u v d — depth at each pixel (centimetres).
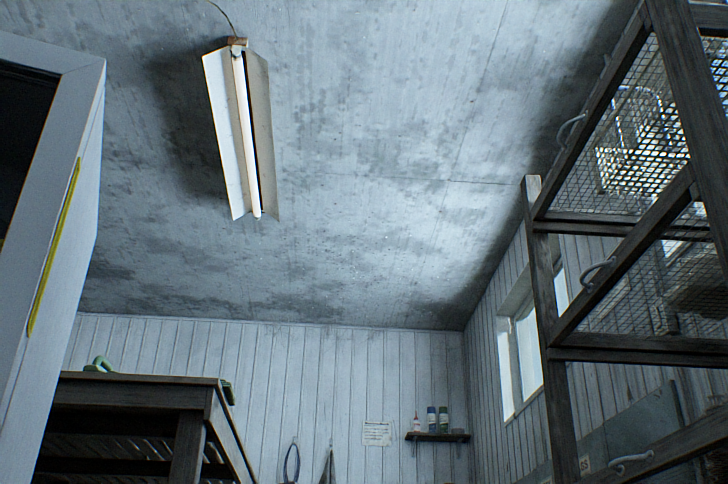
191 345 490.3
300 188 347.8
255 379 481.2
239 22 251.9
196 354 487.6
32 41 75.5
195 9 247.1
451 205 357.9
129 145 319.9
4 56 73.3
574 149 129.5
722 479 111.6
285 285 449.5
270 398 474.9
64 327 94.8
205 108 295.1
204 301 475.7
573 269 288.2
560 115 292.7
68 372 167.7
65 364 477.1
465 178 336.3
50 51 75.8
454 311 479.6
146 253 414.8
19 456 76.3
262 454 454.6
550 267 148.0
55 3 246.4
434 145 313.5
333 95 285.4
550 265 148.2
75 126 72.4
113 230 390.9
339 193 350.8
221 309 487.3
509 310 406.5
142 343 488.5
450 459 462.0
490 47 259.4
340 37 256.9
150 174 340.4
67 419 195.3
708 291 117.4
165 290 461.3
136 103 293.4
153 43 262.4
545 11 243.5
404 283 442.2
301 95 286.0
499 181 337.7
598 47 257.9
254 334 498.6
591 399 261.0
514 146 312.5
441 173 332.9
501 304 401.1
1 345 59.4
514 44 257.7
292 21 250.7
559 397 132.9
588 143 279.3
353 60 267.3
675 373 193.9
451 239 389.5
